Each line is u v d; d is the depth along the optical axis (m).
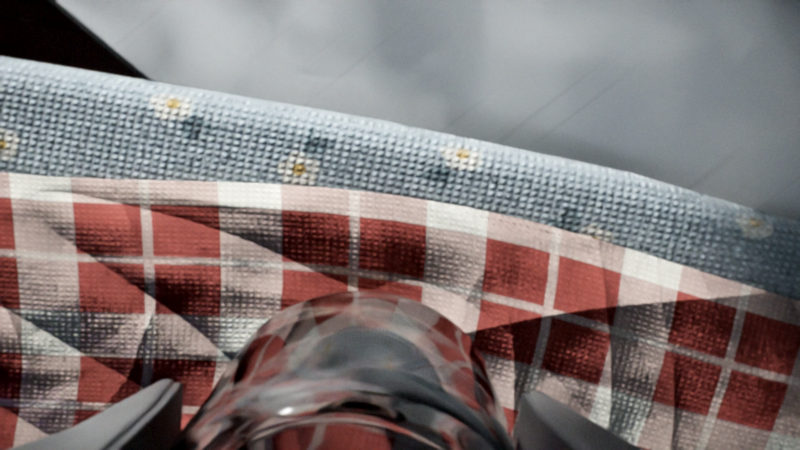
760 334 0.208
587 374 0.209
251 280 0.208
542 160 0.209
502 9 0.257
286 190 0.204
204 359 0.211
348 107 0.261
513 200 0.206
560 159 0.211
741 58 0.257
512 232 0.205
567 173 0.207
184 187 0.205
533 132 0.261
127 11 0.258
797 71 0.258
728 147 0.261
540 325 0.207
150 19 0.258
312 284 0.208
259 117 0.206
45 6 1.047
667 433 0.211
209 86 0.261
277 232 0.206
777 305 0.206
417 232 0.205
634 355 0.208
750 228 0.207
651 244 0.207
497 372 0.209
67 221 0.206
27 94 0.204
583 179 0.207
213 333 0.210
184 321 0.210
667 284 0.205
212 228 0.206
